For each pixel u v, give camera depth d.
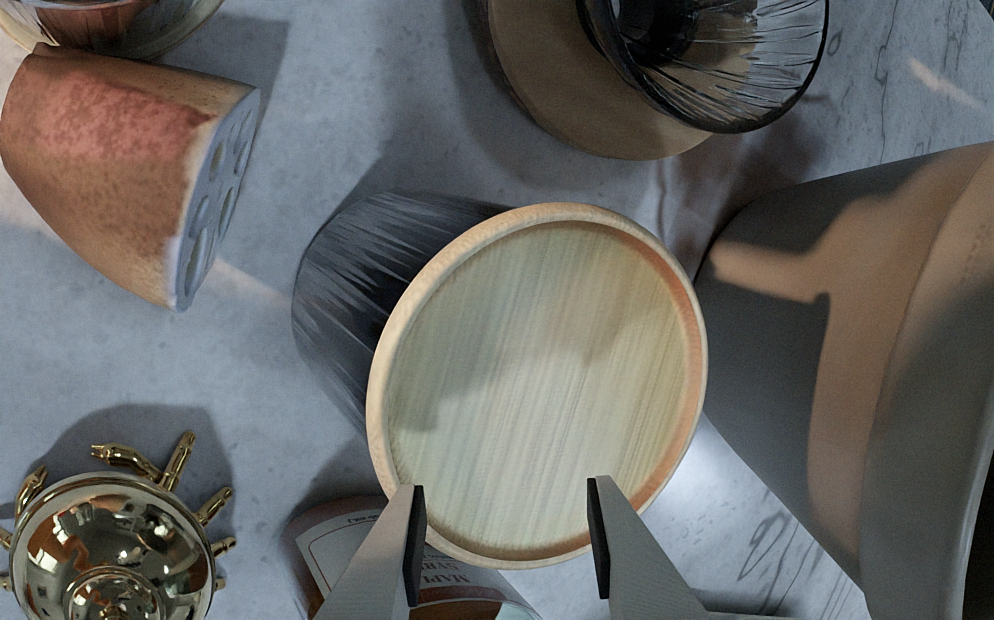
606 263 0.236
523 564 0.243
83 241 0.243
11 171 0.239
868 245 0.285
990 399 0.205
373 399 0.212
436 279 0.210
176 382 0.315
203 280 0.291
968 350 0.216
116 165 0.226
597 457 0.250
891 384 0.241
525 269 0.225
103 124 0.225
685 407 0.260
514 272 0.224
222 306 0.317
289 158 0.315
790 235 0.342
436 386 0.221
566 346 0.236
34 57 0.230
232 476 0.334
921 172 0.292
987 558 0.359
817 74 0.423
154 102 0.229
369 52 0.319
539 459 0.241
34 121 0.225
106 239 0.238
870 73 0.442
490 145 0.351
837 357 0.281
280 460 0.342
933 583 0.225
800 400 0.302
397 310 0.211
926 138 0.476
